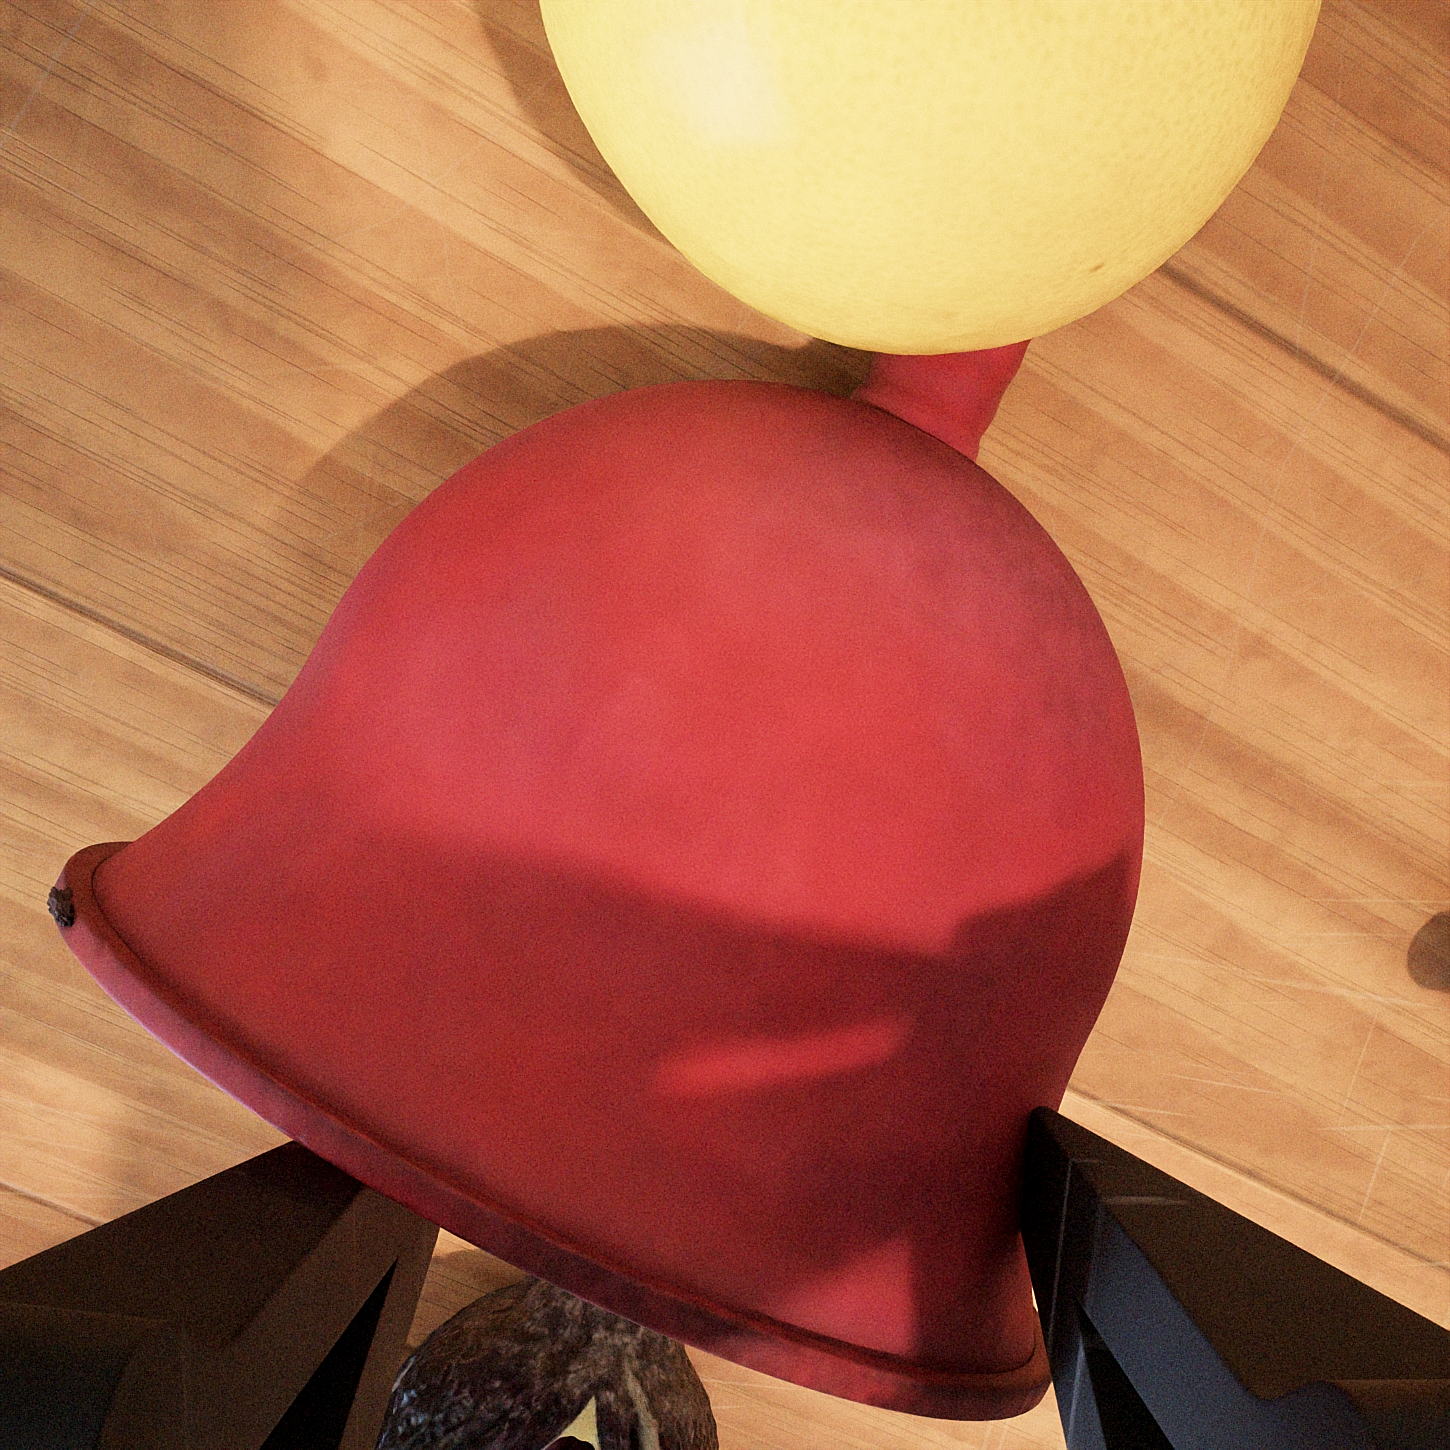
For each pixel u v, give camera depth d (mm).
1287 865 246
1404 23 189
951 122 132
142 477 220
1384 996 257
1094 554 222
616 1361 270
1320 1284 139
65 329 210
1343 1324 133
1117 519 219
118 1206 287
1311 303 205
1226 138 143
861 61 129
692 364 210
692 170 144
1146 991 258
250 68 194
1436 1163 274
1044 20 127
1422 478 215
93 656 234
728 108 137
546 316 208
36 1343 106
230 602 229
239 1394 124
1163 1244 145
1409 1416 106
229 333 210
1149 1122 271
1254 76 140
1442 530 219
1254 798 240
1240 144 146
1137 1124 272
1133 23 129
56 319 210
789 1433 312
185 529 224
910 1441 312
